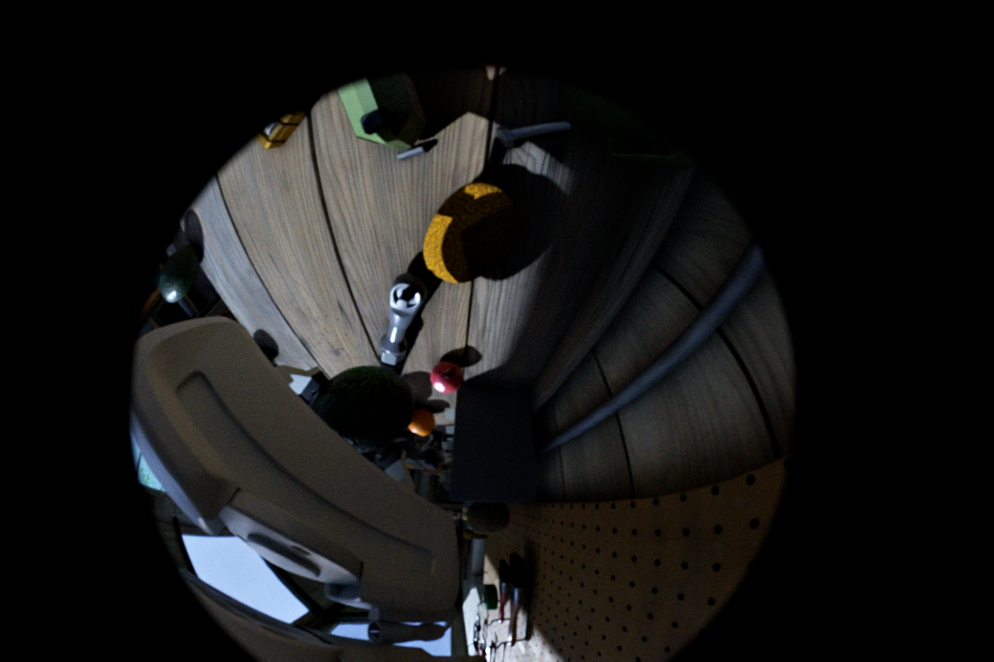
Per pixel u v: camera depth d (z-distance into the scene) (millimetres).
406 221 120
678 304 80
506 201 87
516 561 244
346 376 114
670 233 61
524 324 228
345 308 205
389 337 218
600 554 119
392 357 243
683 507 57
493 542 530
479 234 117
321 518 50
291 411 64
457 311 217
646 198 50
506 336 250
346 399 105
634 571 73
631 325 143
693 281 59
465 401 343
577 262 142
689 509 52
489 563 527
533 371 315
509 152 62
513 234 114
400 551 70
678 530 54
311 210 87
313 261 138
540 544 243
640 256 86
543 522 253
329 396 104
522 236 130
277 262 122
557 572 174
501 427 322
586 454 216
